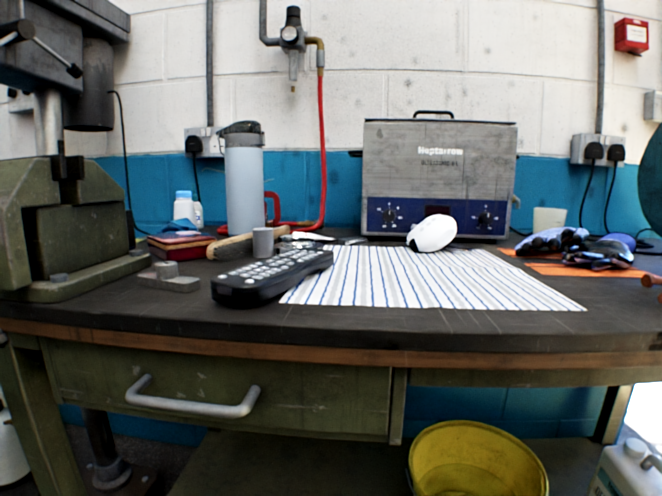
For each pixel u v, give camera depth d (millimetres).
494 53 852
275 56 906
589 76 836
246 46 906
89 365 362
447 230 573
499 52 850
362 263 519
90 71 802
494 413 1076
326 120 932
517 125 886
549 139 885
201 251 541
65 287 333
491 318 310
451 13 840
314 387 339
